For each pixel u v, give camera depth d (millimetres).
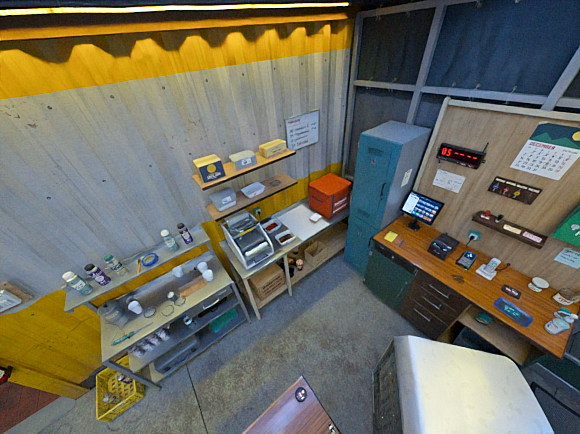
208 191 1827
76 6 946
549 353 1287
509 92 1373
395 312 2402
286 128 1972
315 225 2317
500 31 1293
